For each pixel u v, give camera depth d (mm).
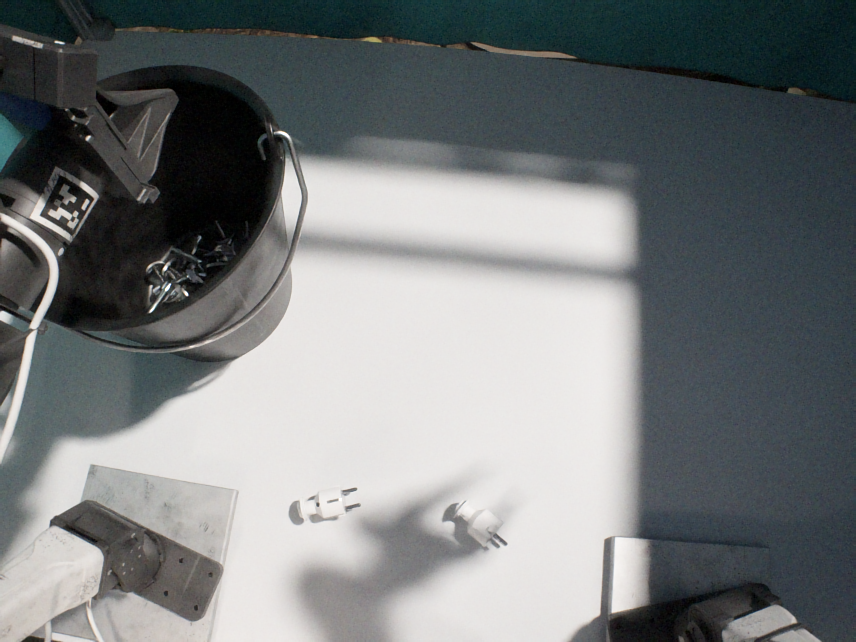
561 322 769
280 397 729
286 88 916
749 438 711
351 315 771
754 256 808
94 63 282
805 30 815
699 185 852
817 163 872
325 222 823
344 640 625
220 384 735
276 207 527
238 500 682
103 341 587
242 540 664
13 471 688
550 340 759
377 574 652
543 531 671
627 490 688
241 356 749
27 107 303
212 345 656
